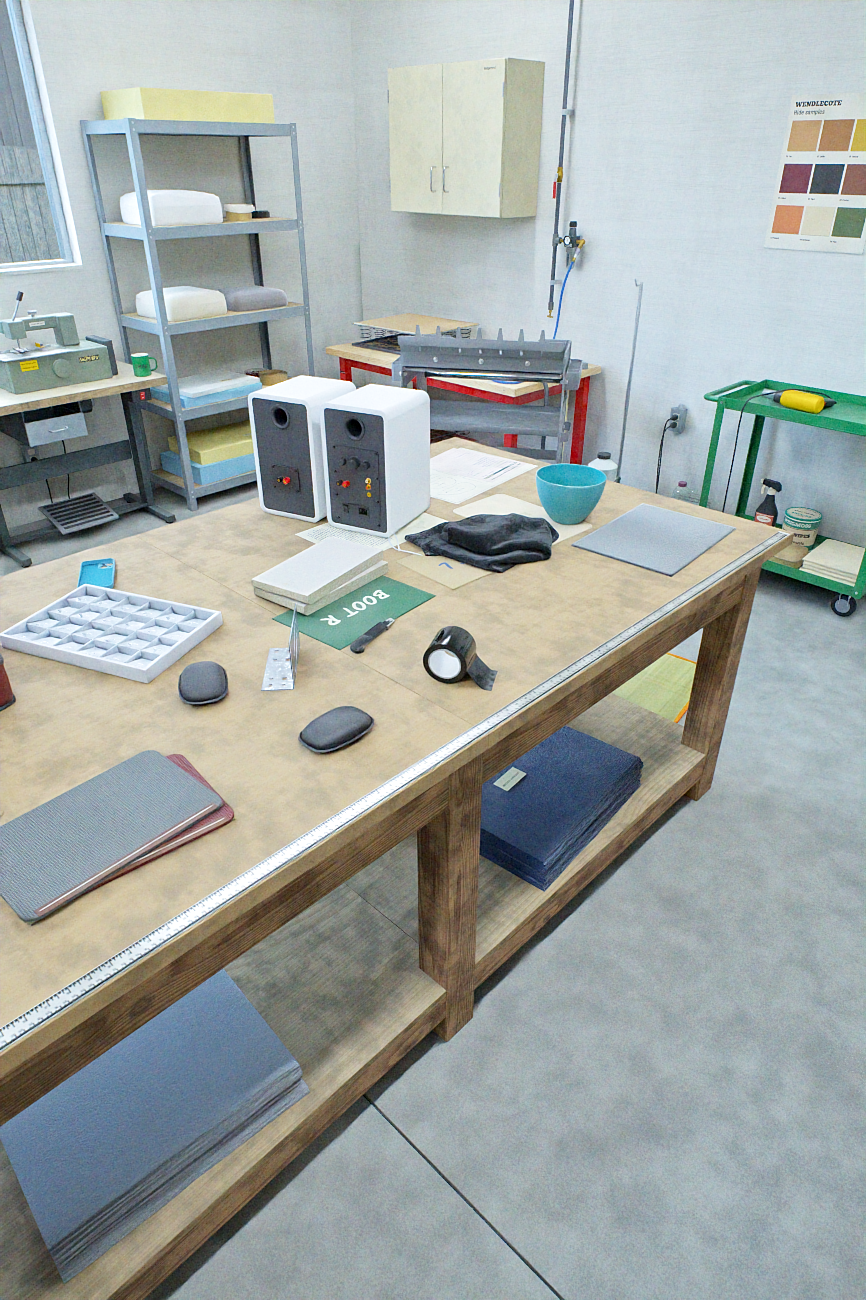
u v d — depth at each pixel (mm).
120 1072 1482
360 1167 1595
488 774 1521
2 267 3940
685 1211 1530
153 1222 1351
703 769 2435
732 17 3335
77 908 1052
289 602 1724
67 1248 1259
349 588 1803
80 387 3819
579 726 2529
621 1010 1890
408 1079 1747
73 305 4148
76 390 3770
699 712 2367
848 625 3444
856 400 3496
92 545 4133
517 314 4607
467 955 1730
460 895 1608
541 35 3916
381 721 1401
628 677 1813
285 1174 1584
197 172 4351
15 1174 1414
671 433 4218
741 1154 1617
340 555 1860
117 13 3822
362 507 2052
